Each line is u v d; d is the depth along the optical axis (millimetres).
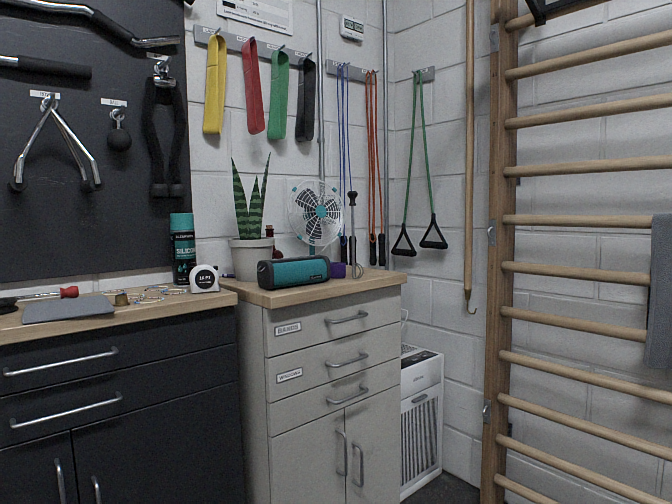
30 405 804
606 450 1264
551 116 1196
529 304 1423
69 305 909
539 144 1348
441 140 1631
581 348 1301
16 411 789
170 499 1002
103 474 900
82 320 840
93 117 1055
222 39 1221
